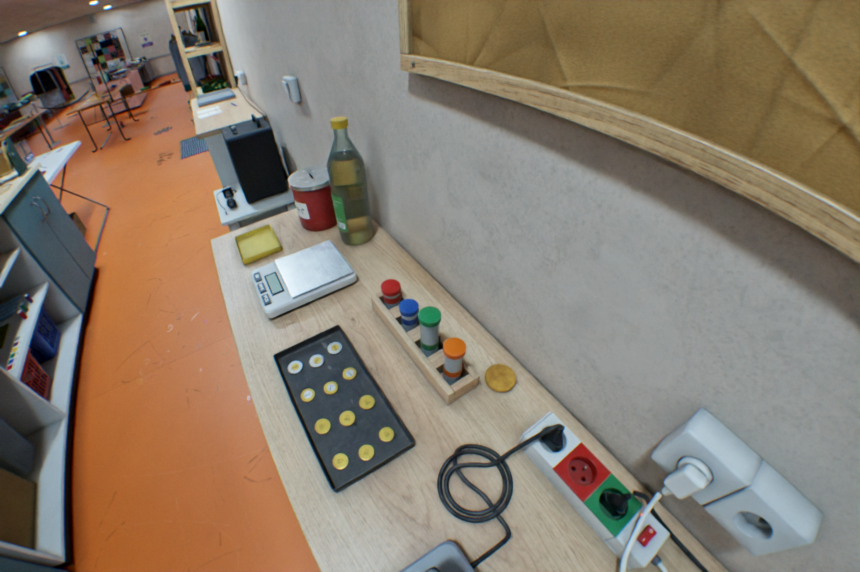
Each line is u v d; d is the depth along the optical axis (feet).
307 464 1.436
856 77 0.371
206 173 10.785
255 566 3.129
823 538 0.654
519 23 0.951
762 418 0.790
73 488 3.452
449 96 1.462
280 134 5.161
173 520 3.389
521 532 1.221
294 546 3.330
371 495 1.344
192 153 12.382
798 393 0.681
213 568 3.055
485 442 1.519
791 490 0.723
